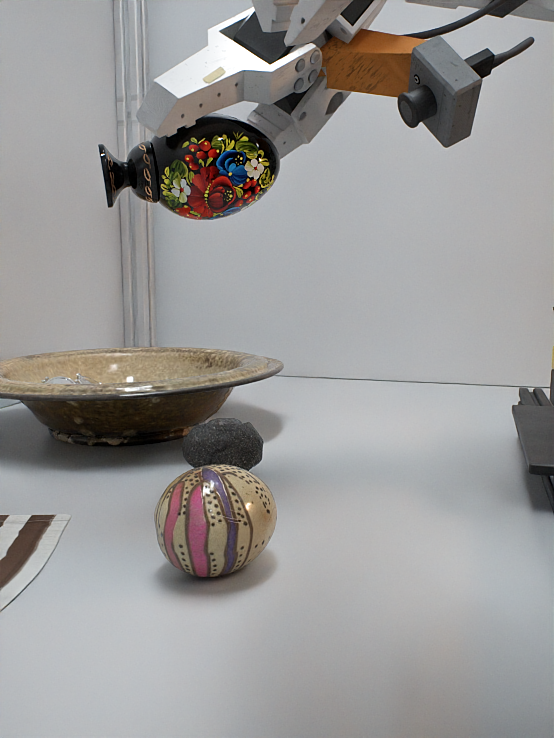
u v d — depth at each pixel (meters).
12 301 0.610
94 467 0.416
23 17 0.609
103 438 0.466
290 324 0.777
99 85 0.735
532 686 0.195
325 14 0.232
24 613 0.237
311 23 0.233
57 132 0.665
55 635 0.222
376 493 0.366
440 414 0.573
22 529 0.312
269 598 0.248
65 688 0.194
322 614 0.236
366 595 0.250
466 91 0.293
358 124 0.723
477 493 0.366
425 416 0.565
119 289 0.795
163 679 0.198
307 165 0.745
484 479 0.391
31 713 0.183
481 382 0.724
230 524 0.246
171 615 0.235
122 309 0.803
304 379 0.765
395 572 0.269
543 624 0.229
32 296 0.638
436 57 0.301
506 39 0.669
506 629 0.226
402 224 0.724
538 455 0.346
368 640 0.219
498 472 0.405
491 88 0.680
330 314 0.762
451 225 0.710
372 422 0.542
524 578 0.264
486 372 0.721
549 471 0.330
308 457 0.439
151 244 0.805
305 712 0.183
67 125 0.681
